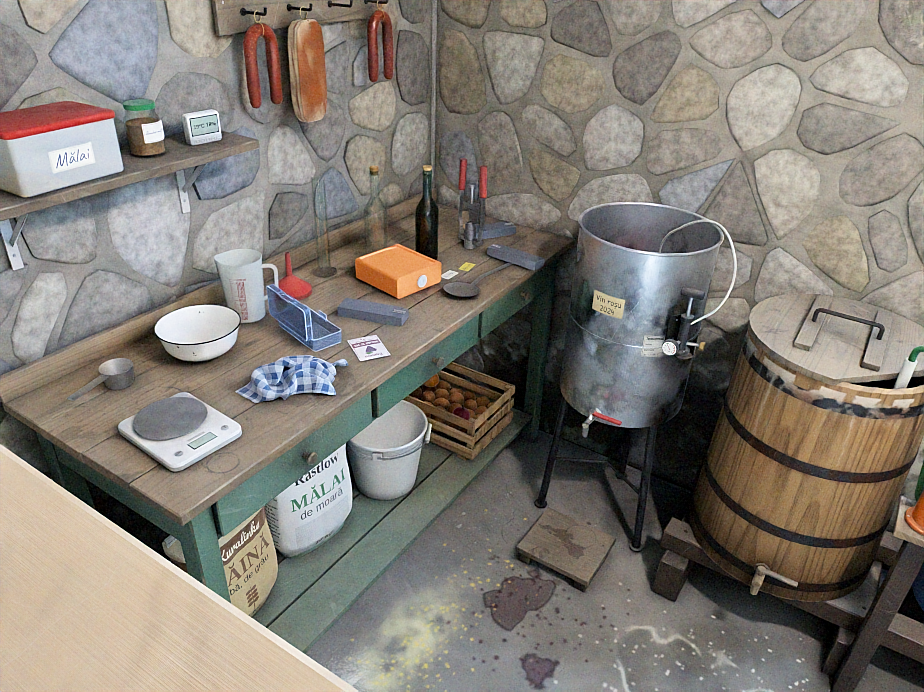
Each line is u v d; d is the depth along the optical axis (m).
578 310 2.097
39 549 0.110
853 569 1.954
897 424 1.696
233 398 1.609
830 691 1.989
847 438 1.721
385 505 2.376
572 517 2.555
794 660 2.077
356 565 2.150
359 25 2.156
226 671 0.093
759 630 2.164
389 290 2.057
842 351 1.777
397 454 2.267
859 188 1.957
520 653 2.068
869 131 1.885
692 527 2.199
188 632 0.098
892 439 1.718
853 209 1.993
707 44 2.014
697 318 2.034
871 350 1.755
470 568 2.336
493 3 2.319
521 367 2.911
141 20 1.576
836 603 1.989
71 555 0.109
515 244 2.445
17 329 1.559
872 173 1.923
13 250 1.491
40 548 0.110
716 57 2.017
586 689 1.977
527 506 2.596
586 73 2.245
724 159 2.129
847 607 1.979
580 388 2.180
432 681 1.981
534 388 2.781
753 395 1.867
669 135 2.182
